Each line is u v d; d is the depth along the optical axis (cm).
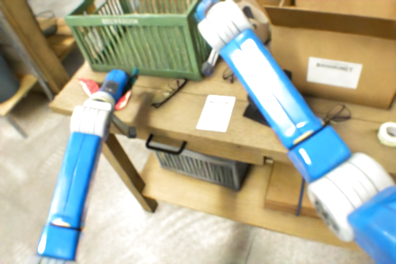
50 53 213.7
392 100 72.2
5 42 207.6
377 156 63.3
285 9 55.3
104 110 61.6
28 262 45.3
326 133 41.0
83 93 95.9
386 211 30.1
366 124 69.2
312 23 59.1
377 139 66.0
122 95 73.1
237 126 76.0
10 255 154.6
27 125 222.8
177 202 135.5
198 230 147.9
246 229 143.8
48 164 193.2
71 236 50.5
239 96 82.5
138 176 136.8
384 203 31.3
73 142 57.6
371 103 71.1
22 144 210.2
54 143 204.7
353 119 70.8
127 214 160.3
